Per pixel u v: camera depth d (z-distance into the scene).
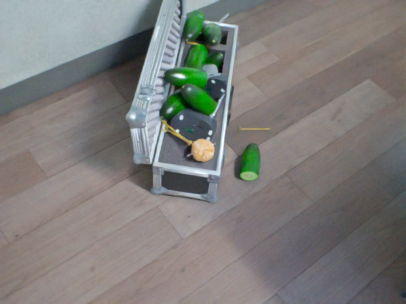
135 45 1.537
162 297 1.094
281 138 1.419
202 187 1.206
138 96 1.044
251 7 1.801
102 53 1.467
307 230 1.233
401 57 1.697
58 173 1.279
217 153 1.186
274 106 1.498
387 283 1.160
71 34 1.338
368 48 1.714
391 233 1.248
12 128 1.360
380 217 1.276
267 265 1.164
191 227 1.211
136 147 1.096
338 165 1.373
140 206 1.237
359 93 1.565
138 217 1.218
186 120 1.177
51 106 1.423
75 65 1.430
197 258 1.160
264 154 1.376
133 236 1.183
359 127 1.472
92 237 1.172
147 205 1.240
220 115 1.266
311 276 1.156
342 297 1.129
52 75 1.399
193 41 1.443
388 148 1.428
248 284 1.130
